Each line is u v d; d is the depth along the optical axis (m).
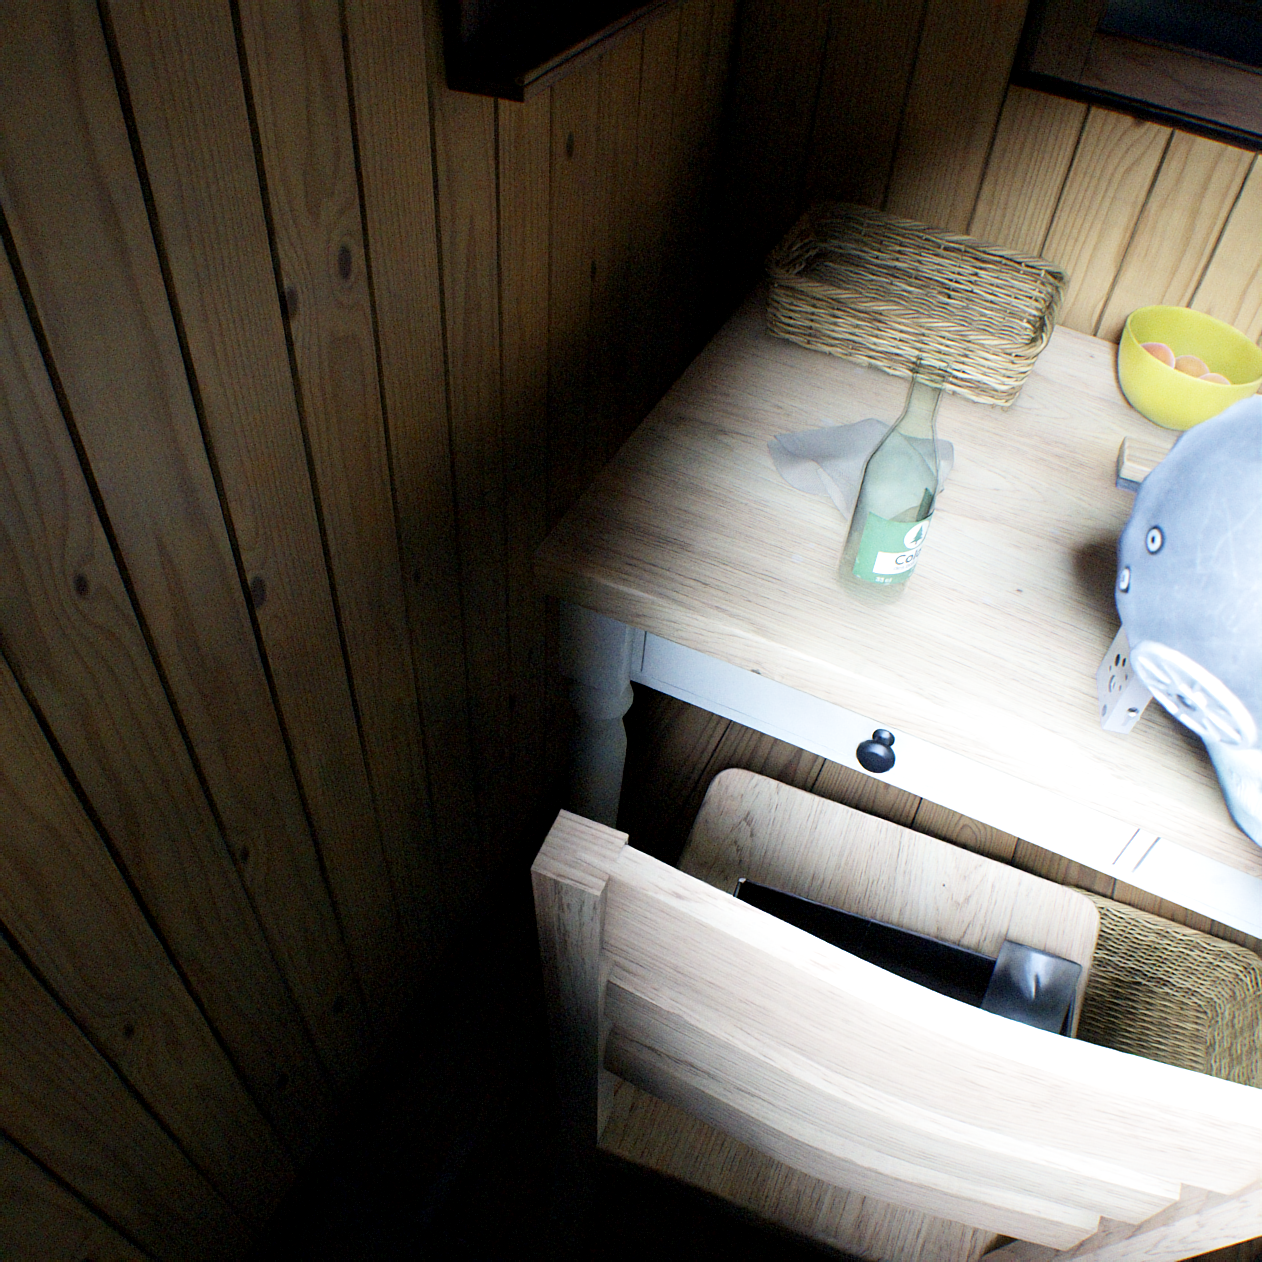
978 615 0.873
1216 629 0.264
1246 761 0.316
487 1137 1.378
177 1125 0.927
